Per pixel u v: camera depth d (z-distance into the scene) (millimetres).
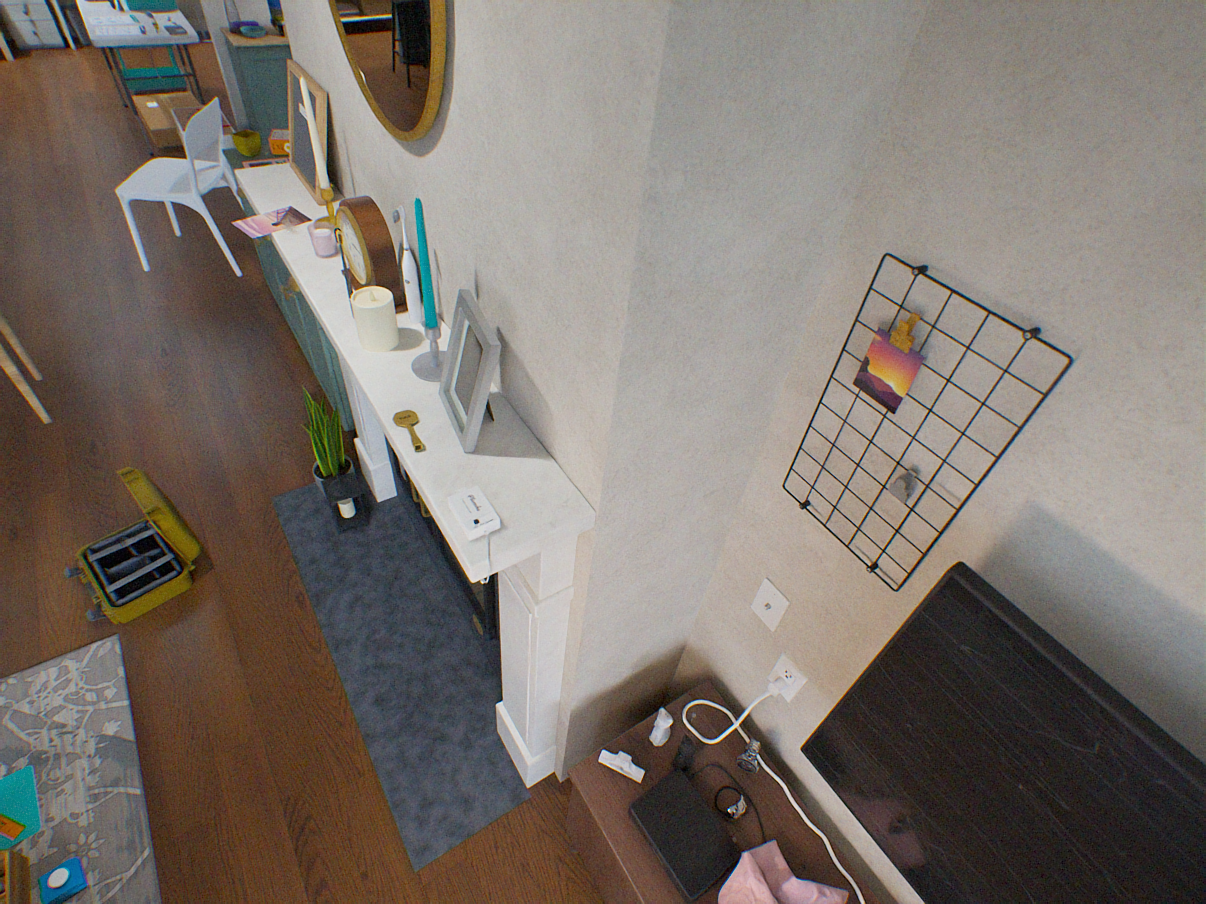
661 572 1282
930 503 900
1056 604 795
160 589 2095
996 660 723
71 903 1561
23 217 3823
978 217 720
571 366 899
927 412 856
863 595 1072
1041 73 627
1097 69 590
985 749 778
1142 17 553
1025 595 826
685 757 1351
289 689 1983
